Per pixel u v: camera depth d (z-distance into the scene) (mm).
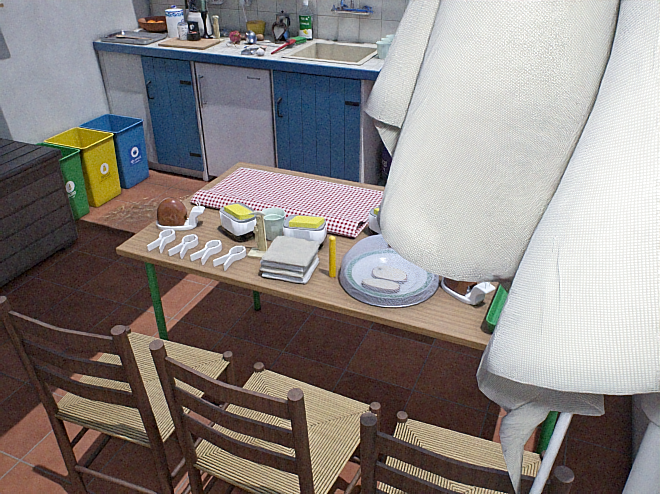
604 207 290
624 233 286
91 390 1568
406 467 1571
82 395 1591
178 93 3898
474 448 1625
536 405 557
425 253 472
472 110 401
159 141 4165
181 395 1413
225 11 4171
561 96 382
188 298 2989
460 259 482
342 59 3849
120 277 3157
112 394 1555
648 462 629
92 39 3972
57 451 2180
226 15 4183
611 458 2129
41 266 3258
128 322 2827
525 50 365
